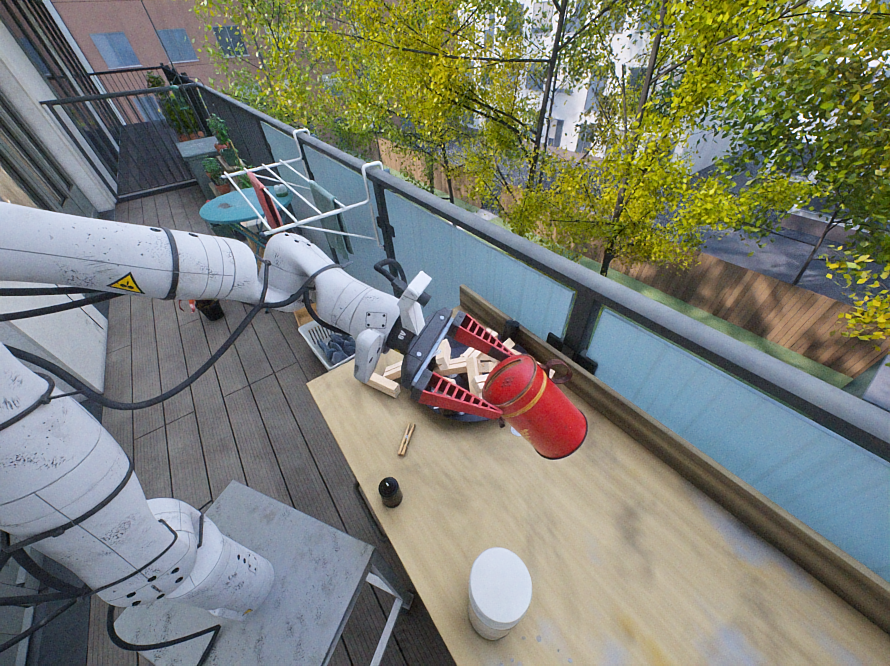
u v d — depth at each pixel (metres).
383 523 0.557
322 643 0.564
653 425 0.588
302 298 0.446
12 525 0.271
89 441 0.294
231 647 0.567
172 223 3.694
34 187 2.848
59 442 0.269
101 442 0.307
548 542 0.524
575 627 0.450
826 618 0.443
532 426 0.400
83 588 0.353
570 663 0.425
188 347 2.178
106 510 0.317
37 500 0.268
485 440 0.657
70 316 2.020
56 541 0.299
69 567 0.327
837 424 0.408
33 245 0.255
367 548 0.664
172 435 1.696
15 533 0.281
